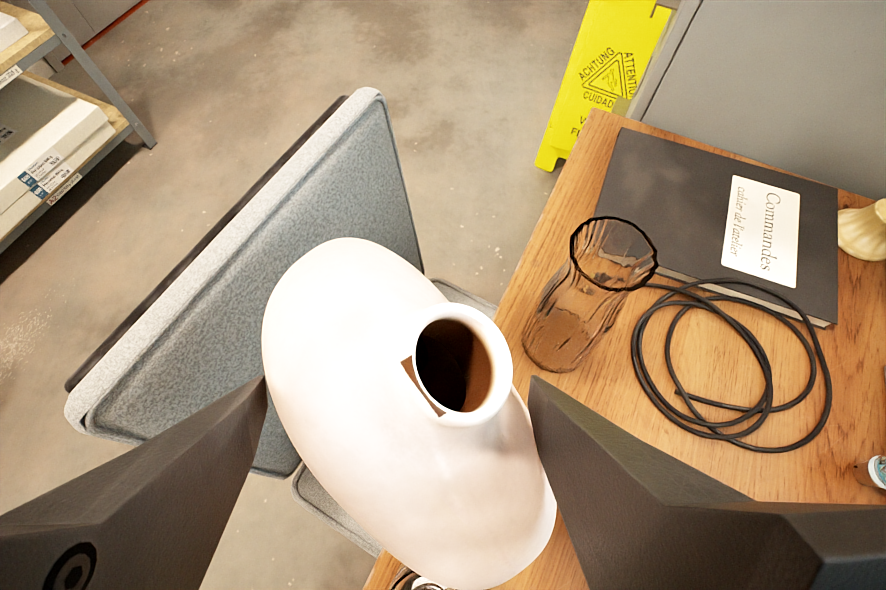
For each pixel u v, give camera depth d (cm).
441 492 9.7
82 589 5.9
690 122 66.3
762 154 65.3
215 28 193.8
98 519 6.3
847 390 49.2
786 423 47.6
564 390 49.2
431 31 192.7
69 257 141.5
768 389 48.3
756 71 56.5
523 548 10.9
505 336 52.0
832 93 54.7
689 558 6.6
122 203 151.2
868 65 50.7
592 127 67.0
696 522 6.4
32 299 134.9
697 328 52.5
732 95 60.3
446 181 155.5
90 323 131.4
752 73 56.9
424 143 163.4
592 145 65.3
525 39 190.5
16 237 133.4
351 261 11.9
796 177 60.3
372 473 9.4
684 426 46.9
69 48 126.1
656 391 48.6
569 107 136.1
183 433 8.7
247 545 106.0
